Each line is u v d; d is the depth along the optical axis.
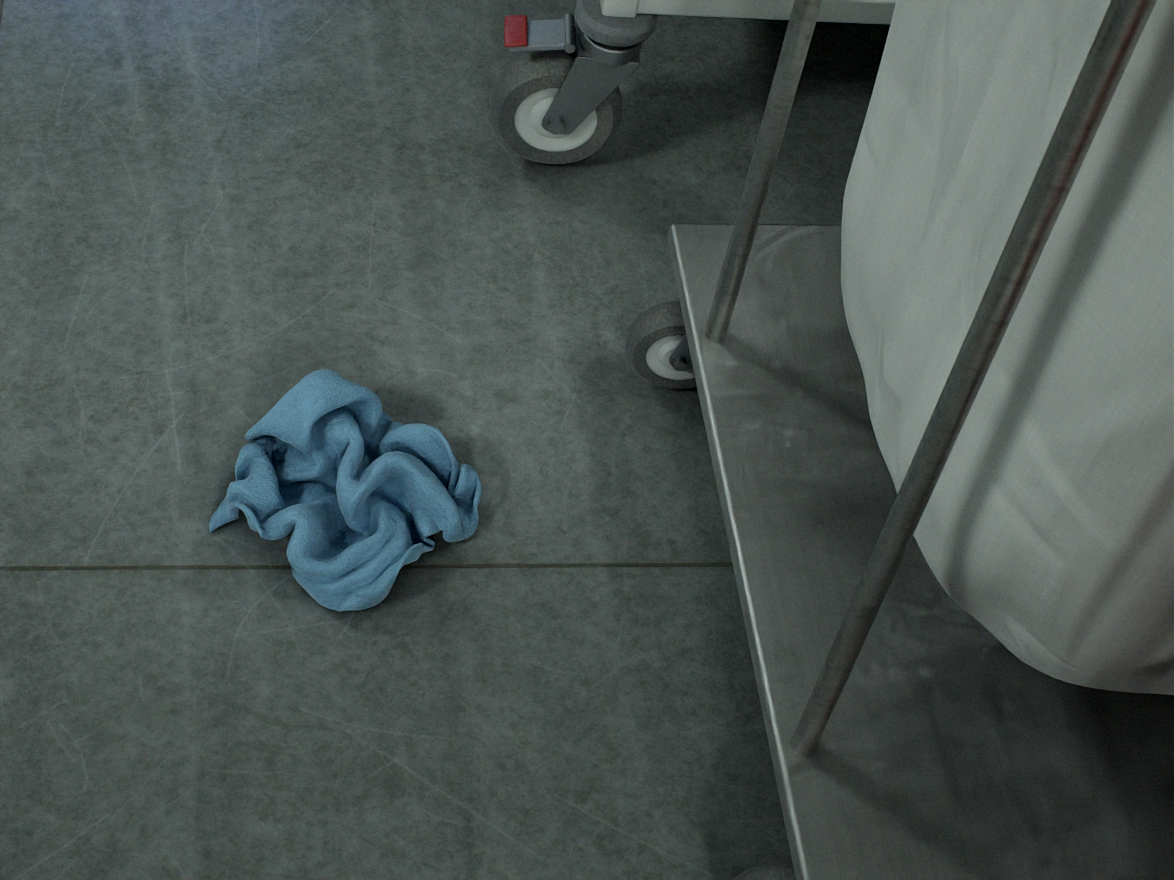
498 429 1.244
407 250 1.337
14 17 1.439
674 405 1.278
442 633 1.137
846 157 1.464
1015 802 0.977
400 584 1.156
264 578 1.146
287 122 1.405
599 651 1.144
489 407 1.255
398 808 1.060
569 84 1.339
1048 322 0.756
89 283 1.278
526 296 1.324
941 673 1.022
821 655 1.020
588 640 1.148
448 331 1.294
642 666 1.141
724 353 1.152
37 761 1.049
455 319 1.301
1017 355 0.783
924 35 0.881
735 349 1.155
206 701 1.087
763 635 1.023
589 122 1.375
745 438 1.111
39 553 1.136
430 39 1.488
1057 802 0.980
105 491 1.171
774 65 1.524
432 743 1.089
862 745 0.987
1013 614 0.894
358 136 1.406
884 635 1.034
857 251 0.993
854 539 1.073
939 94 0.853
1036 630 0.885
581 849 1.059
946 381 0.758
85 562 1.136
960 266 0.837
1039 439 0.789
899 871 0.943
